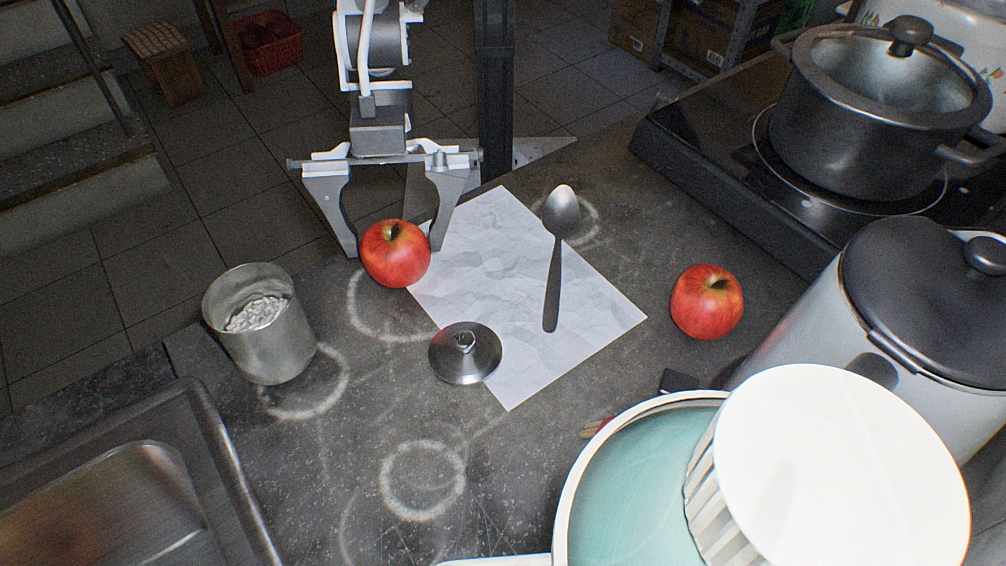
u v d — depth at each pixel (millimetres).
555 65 2366
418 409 498
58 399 501
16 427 483
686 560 158
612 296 577
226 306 503
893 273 304
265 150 2011
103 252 1702
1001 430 481
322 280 590
